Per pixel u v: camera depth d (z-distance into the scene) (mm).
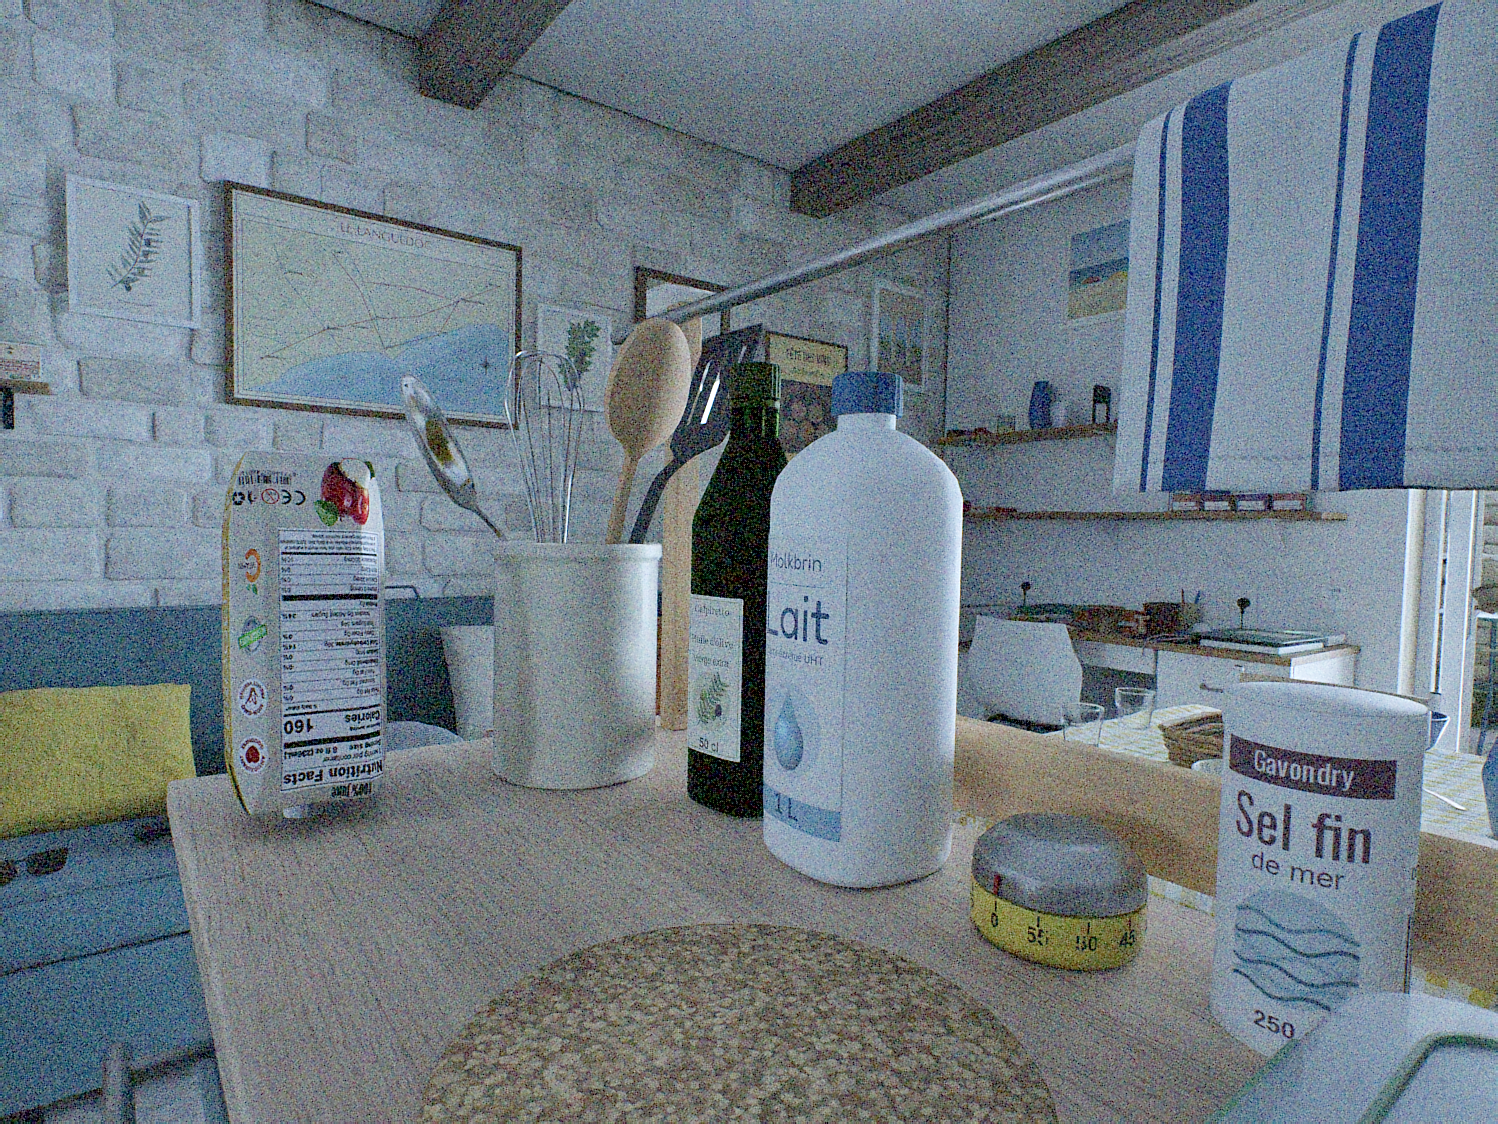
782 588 416
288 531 447
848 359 3729
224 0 2275
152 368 2221
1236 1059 273
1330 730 262
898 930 357
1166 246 319
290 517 449
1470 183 246
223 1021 284
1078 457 3554
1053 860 332
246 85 2324
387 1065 262
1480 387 246
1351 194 268
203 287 2283
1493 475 246
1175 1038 284
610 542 536
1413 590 2727
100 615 2053
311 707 450
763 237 3413
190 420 2281
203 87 2259
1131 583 3377
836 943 324
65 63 2083
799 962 309
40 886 1505
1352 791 261
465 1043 257
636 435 503
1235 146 300
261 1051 267
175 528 2274
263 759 436
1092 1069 267
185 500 2284
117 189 2142
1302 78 281
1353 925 263
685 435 649
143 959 1568
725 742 489
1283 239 291
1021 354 3768
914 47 2563
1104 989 314
